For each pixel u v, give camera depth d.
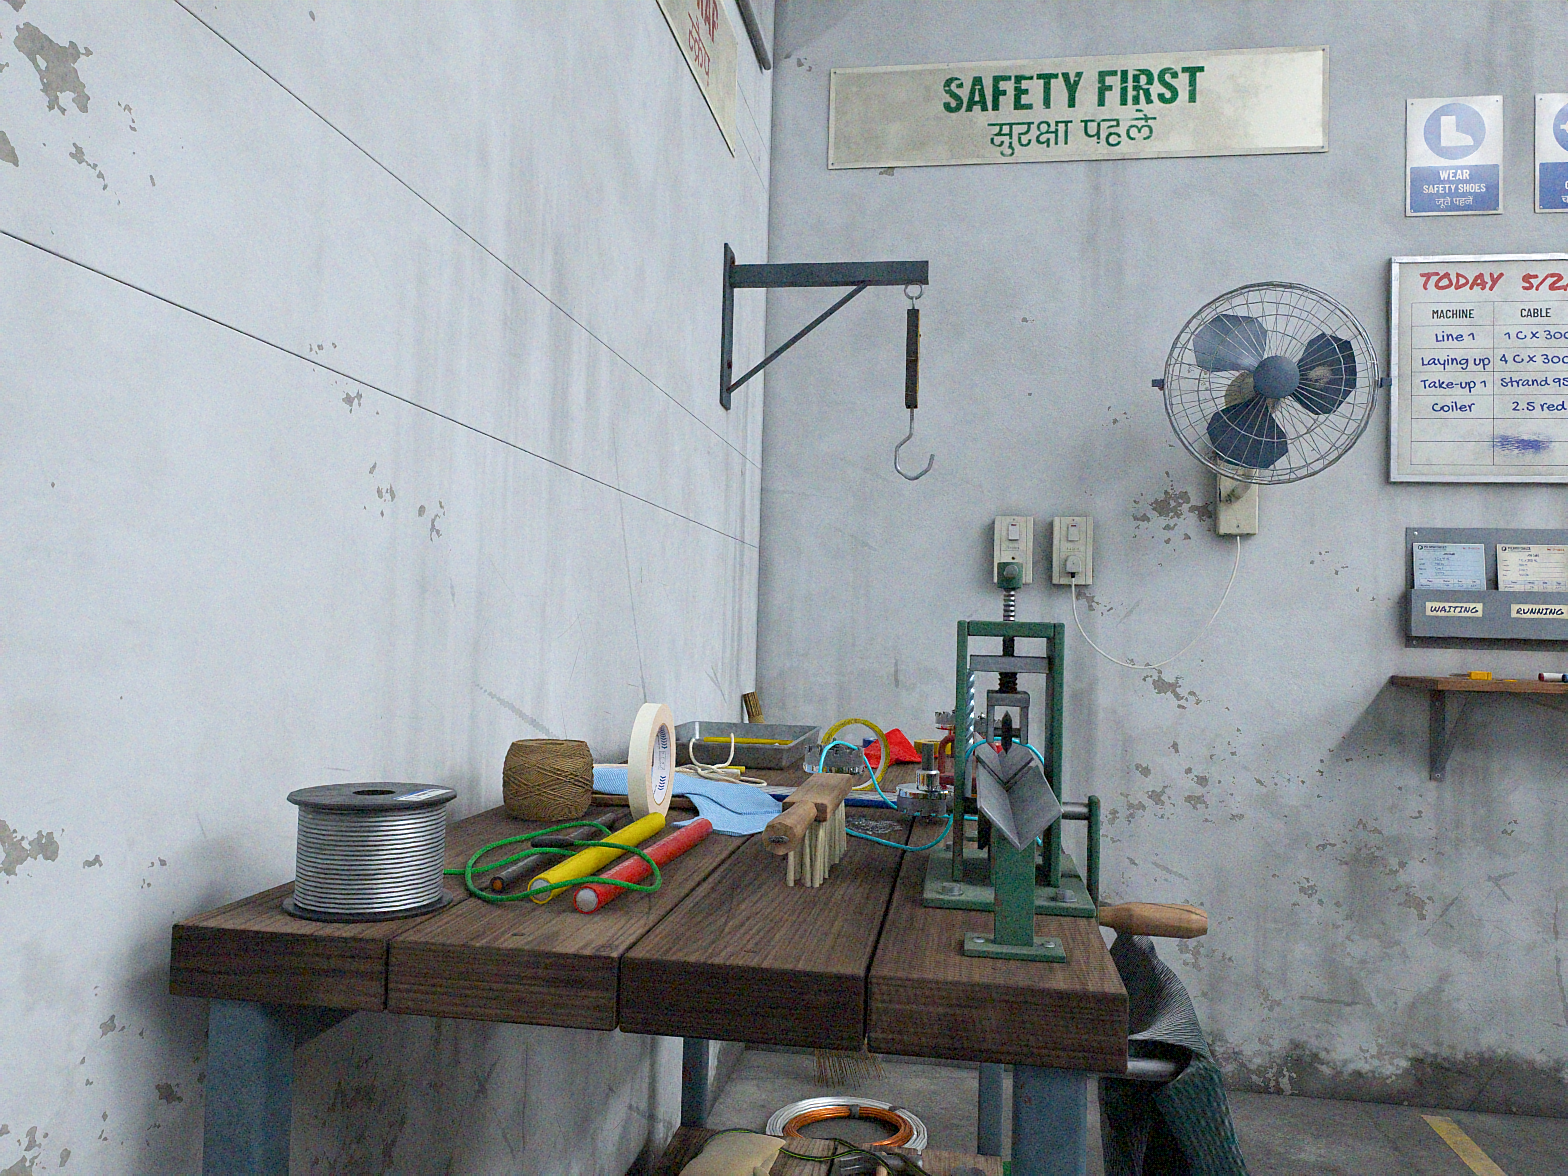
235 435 0.845
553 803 1.140
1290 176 2.787
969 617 2.858
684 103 2.106
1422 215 2.735
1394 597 2.710
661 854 0.918
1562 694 2.646
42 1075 0.680
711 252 2.346
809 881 0.882
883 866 0.966
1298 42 2.798
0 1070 0.650
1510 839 2.649
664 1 1.943
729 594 2.592
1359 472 2.734
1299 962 2.707
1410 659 2.699
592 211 1.616
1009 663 0.890
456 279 1.198
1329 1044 2.689
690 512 2.217
